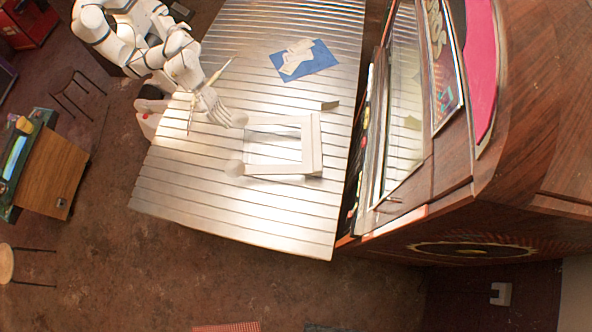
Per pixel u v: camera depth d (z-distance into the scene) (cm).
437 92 39.7
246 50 129.3
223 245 162.8
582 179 24.5
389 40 106.2
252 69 124.1
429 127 41.3
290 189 101.2
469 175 26.4
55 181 147.0
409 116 91.4
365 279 152.4
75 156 164.1
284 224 97.5
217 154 107.6
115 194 177.2
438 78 39.8
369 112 100.0
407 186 47.9
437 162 36.3
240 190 101.6
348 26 134.5
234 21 139.1
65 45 255.2
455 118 32.2
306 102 115.7
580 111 28.7
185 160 107.1
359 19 136.8
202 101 77.6
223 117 88.7
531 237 35.9
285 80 120.6
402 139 88.0
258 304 148.6
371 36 227.8
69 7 135.9
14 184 109.9
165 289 151.8
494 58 22.2
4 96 224.4
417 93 95.2
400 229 48.3
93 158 189.6
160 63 80.6
